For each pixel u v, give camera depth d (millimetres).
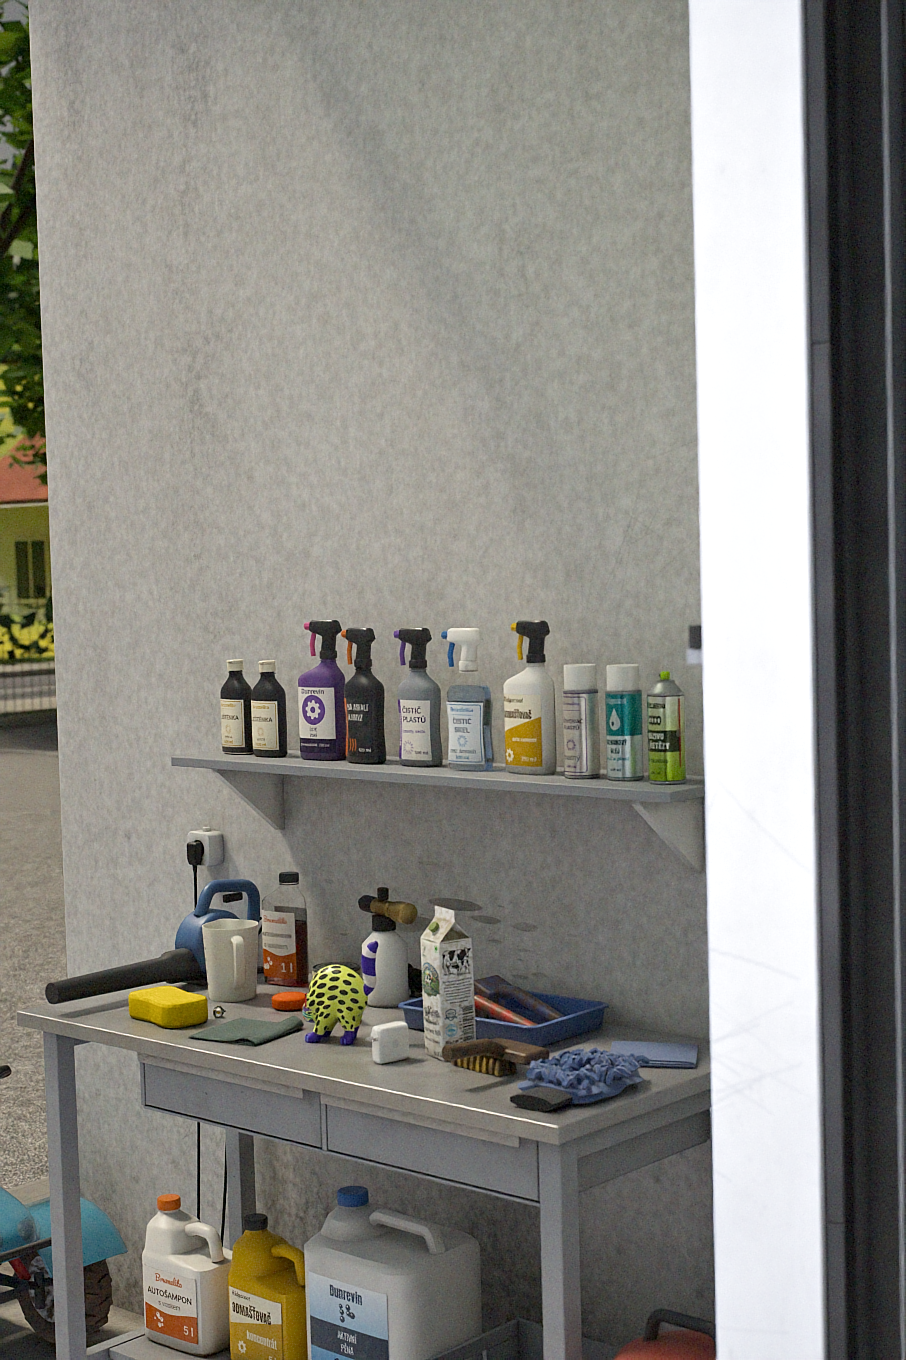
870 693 2437
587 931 3905
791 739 2394
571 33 3790
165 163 4567
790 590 2382
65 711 4939
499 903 4050
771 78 2353
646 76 3684
